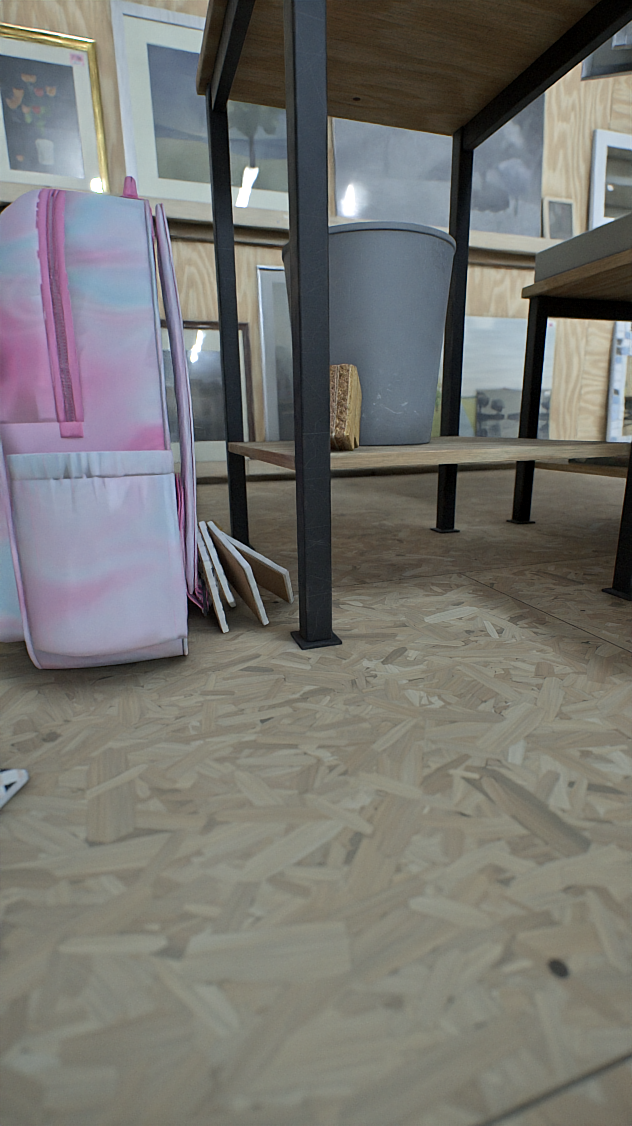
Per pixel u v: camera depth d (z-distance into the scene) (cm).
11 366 42.8
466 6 66.9
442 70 79.1
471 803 33.2
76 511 43.5
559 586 75.7
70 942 24.7
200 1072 19.7
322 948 24.2
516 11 67.9
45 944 24.6
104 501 44.1
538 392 114.2
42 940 24.8
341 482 208.9
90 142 171.1
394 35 71.8
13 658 55.1
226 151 83.6
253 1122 18.2
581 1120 18.2
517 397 242.1
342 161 194.6
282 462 59.2
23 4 160.6
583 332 249.2
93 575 44.8
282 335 205.2
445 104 87.7
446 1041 20.5
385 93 84.4
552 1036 20.6
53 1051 20.4
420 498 162.8
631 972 23.0
